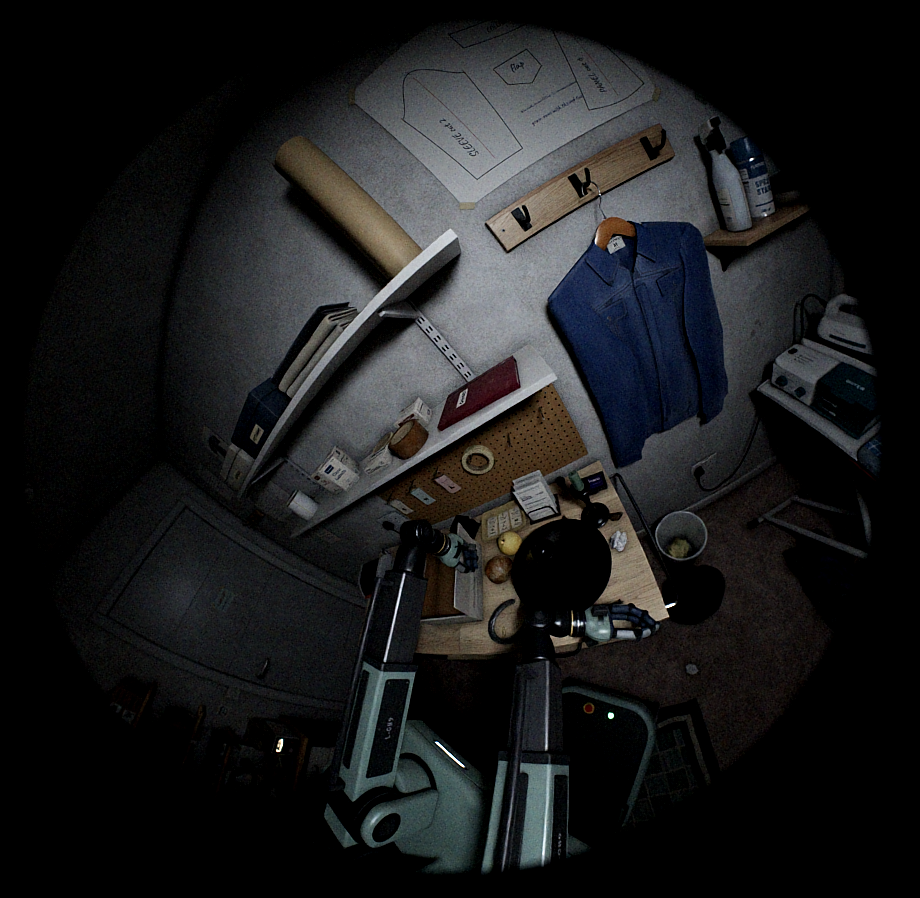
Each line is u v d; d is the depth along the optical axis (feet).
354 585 6.262
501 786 0.486
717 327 1.324
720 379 1.630
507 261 1.535
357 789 0.525
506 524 2.933
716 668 1.554
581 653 3.086
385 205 1.297
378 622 1.278
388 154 1.039
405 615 1.291
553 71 0.534
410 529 1.674
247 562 4.273
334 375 2.243
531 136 0.897
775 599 1.470
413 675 1.106
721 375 1.603
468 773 0.773
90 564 1.559
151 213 0.737
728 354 1.615
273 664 3.412
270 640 3.696
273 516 4.219
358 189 0.939
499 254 1.507
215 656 2.639
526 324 1.837
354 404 2.446
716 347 1.430
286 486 3.487
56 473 0.945
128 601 1.881
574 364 2.004
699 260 1.057
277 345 2.038
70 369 0.802
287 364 1.481
